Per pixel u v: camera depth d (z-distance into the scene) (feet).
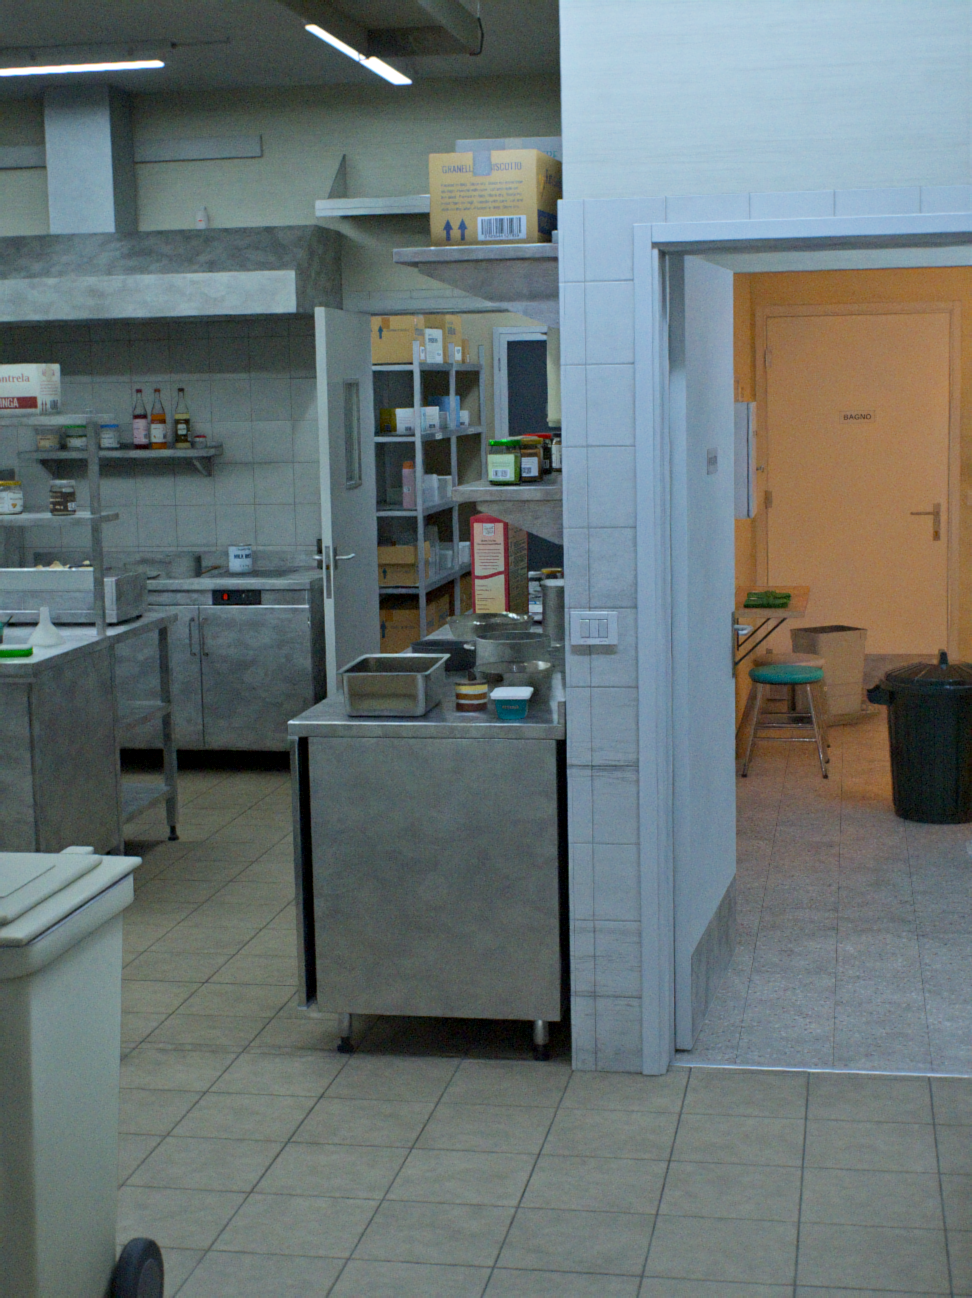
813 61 15.504
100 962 11.537
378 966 17.234
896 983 19.154
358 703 17.195
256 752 31.989
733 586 19.662
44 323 31.716
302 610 29.469
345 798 17.080
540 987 16.995
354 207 29.458
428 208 29.262
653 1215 13.964
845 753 30.811
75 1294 11.422
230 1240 13.706
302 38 26.585
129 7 24.143
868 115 15.484
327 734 17.032
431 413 39.069
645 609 16.243
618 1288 12.855
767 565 35.817
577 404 16.159
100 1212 11.756
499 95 30.217
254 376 31.460
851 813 26.602
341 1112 16.079
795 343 35.054
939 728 25.581
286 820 26.937
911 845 24.725
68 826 22.160
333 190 30.048
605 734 16.488
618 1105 16.101
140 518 32.120
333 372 28.383
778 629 35.790
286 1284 13.016
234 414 31.603
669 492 16.499
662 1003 16.705
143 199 31.435
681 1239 13.566
